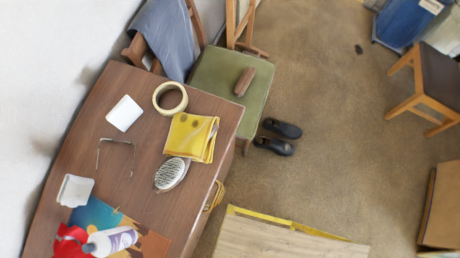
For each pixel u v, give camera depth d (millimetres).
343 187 1359
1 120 366
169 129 589
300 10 1813
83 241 493
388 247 1215
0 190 394
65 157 566
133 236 477
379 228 1262
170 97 617
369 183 1360
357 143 1446
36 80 437
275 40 1704
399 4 1284
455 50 1616
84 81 611
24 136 447
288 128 1419
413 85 1592
